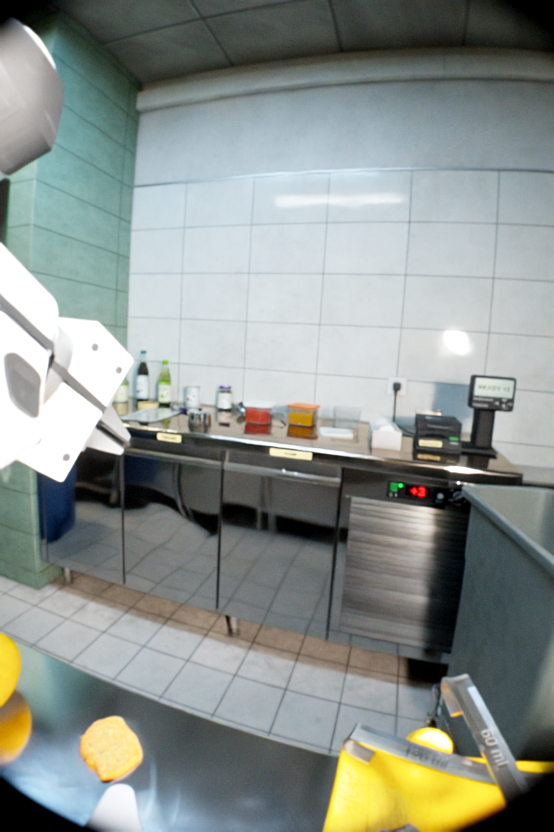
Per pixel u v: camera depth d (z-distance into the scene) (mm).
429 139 1804
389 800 259
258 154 2044
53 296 1806
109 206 2090
